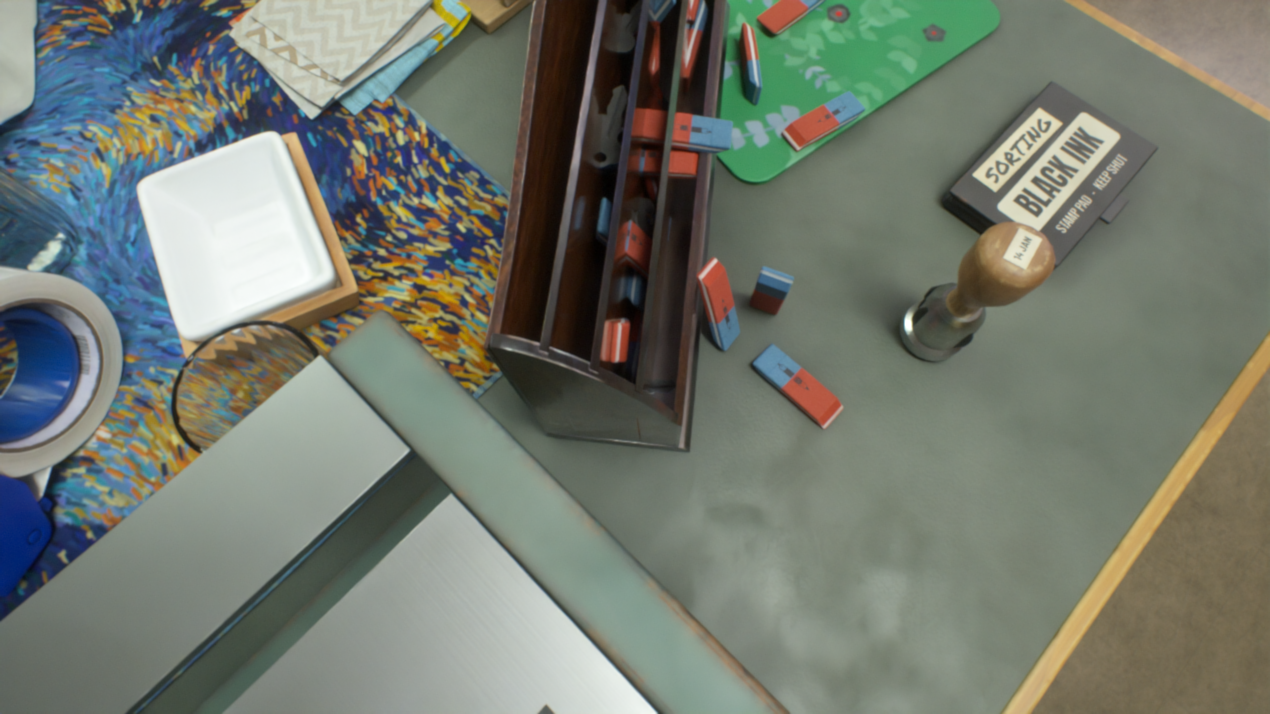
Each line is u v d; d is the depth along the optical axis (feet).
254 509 0.658
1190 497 3.819
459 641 0.617
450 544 0.646
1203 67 4.836
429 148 1.503
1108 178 1.404
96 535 1.224
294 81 1.527
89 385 1.264
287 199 1.343
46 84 1.567
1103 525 1.222
